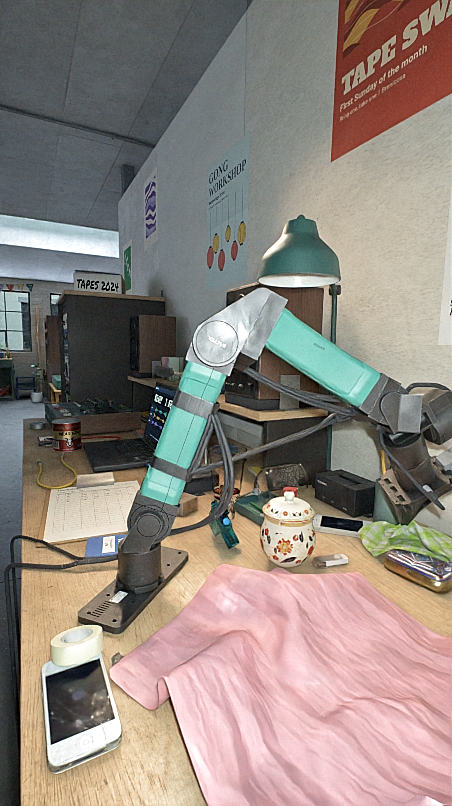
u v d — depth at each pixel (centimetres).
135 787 31.0
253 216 135.3
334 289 90.4
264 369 95.0
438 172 75.2
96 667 41.8
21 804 29.6
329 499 89.8
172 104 225.8
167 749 34.1
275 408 98.3
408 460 55.4
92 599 53.0
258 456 130.8
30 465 115.9
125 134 258.7
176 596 55.7
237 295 101.0
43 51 185.5
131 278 287.4
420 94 77.5
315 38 103.4
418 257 80.0
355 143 93.1
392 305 86.3
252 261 137.3
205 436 51.8
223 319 49.0
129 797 30.3
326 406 60.0
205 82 163.5
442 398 54.8
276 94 120.0
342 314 99.9
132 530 52.6
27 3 158.8
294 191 114.7
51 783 31.1
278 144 120.4
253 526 78.6
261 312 49.1
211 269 165.5
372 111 88.1
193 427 52.9
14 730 111.8
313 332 52.1
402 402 52.2
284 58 115.6
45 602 53.7
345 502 84.6
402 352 84.6
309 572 62.5
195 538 73.1
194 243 181.7
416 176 79.4
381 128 86.2
